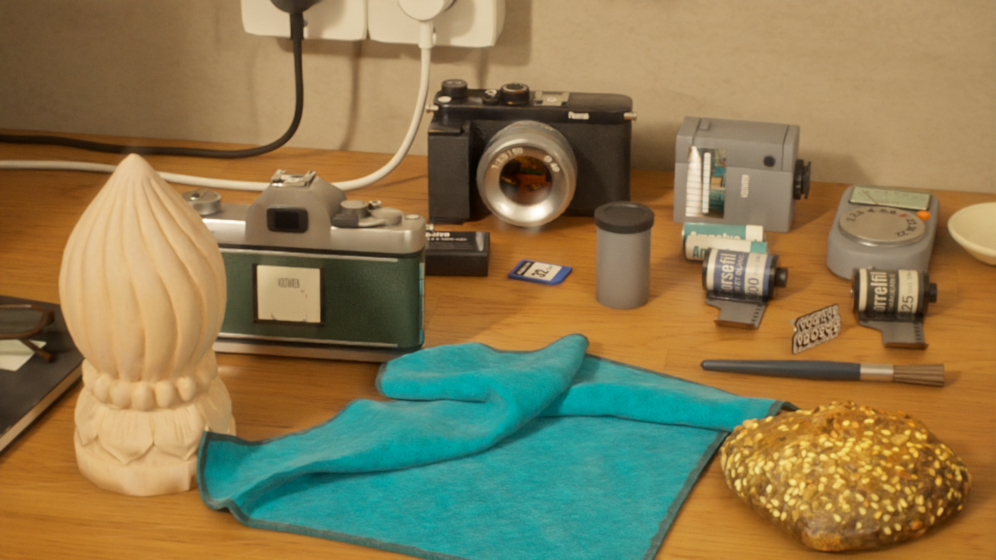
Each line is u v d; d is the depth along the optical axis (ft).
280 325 3.686
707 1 4.353
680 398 3.464
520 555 3.119
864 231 4.014
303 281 3.652
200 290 3.203
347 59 4.553
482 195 4.192
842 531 3.098
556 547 3.138
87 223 3.191
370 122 4.606
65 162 4.524
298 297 3.663
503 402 3.424
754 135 4.182
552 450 3.403
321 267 3.637
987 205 4.217
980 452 3.411
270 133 4.660
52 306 3.833
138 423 3.258
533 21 4.440
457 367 3.631
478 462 3.369
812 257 4.109
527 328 3.829
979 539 3.171
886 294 3.832
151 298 3.156
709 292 3.944
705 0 4.353
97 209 3.190
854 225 4.040
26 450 3.425
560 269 4.045
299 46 4.365
